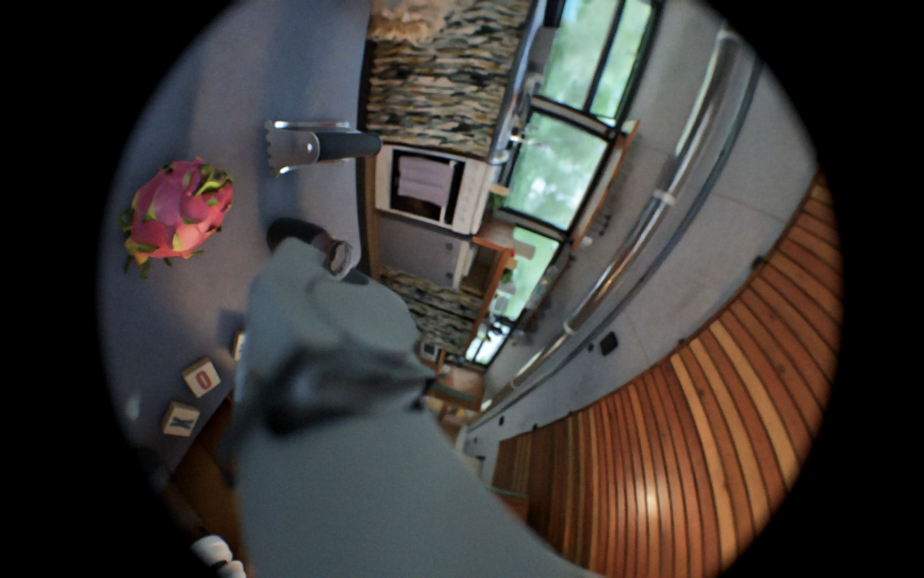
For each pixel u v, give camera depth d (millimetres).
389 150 1056
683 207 722
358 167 1037
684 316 639
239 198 125
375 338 50
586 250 1563
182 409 70
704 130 465
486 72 624
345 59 143
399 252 1572
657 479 316
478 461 2523
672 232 804
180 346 83
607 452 574
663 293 812
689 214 667
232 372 156
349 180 293
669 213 830
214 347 129
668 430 379
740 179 341
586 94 932
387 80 698
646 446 426
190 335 96
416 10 131
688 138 564
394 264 1679
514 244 1715
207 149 67
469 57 599
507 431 2248
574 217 1590
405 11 128
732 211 408
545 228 1723
